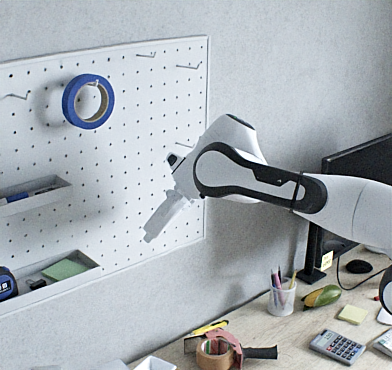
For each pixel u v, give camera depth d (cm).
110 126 122.2
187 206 118.1
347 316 168.2
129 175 130.1
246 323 167.4
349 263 194.7
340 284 179.1
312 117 176.7
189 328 166.4
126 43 120.1
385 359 149.0
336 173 149.1
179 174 114.3
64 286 113.6
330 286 175.4
